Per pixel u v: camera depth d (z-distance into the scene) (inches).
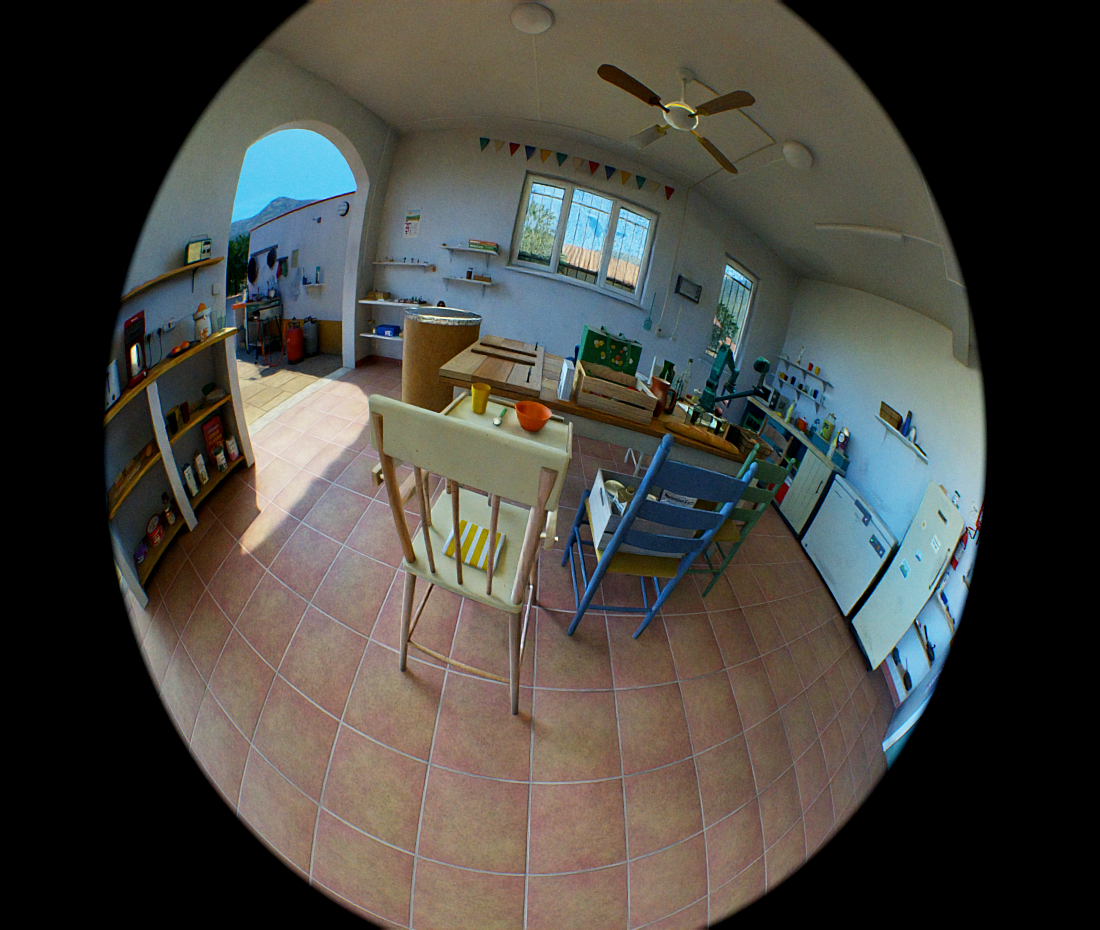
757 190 57.39
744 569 62.00
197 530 19.28
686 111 30.19
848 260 43.11
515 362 54.33
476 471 15.41
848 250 38.68
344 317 102.41
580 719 29.44
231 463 35.70
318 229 91.49
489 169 89.80
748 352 120.31
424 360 59.36
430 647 33.81
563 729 27.85
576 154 86.28
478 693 30.16
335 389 91.59
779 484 37.31
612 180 91.12
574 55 32.00
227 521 27.93
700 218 94.06
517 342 71.69
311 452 58.41
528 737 26.11
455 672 31.87
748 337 117.09
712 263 103.14
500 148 85.02
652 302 114.78
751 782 14.19
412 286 112.66
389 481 17.31
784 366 115.36
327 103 26.40
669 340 121.88
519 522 31.48
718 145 48.17
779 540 77.11
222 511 28.33
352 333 106.15
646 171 87.25
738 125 33.33
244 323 94.99
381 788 13.20
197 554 16.32
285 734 10.52
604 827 14.56
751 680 32.95
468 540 26.88
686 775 19.93
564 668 36.50
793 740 17.02
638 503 27.71
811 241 57.48
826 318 77.81
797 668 31.87
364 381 104.14
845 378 67.83
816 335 87.13
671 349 123.69
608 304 116.58
